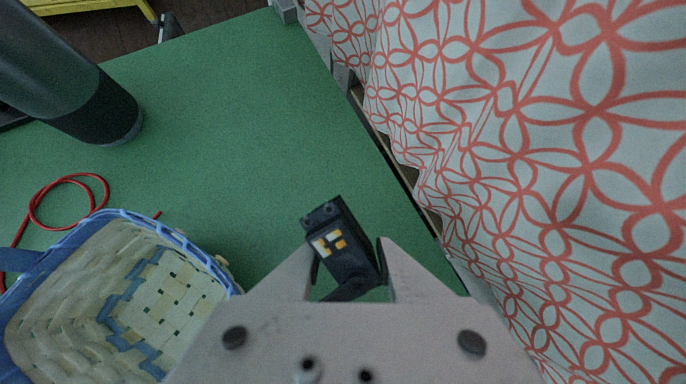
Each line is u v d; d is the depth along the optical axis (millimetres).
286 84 406
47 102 266
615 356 193
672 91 109
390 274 104
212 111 388
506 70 183
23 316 218
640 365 178
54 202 340
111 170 355
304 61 420
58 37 260
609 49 111
